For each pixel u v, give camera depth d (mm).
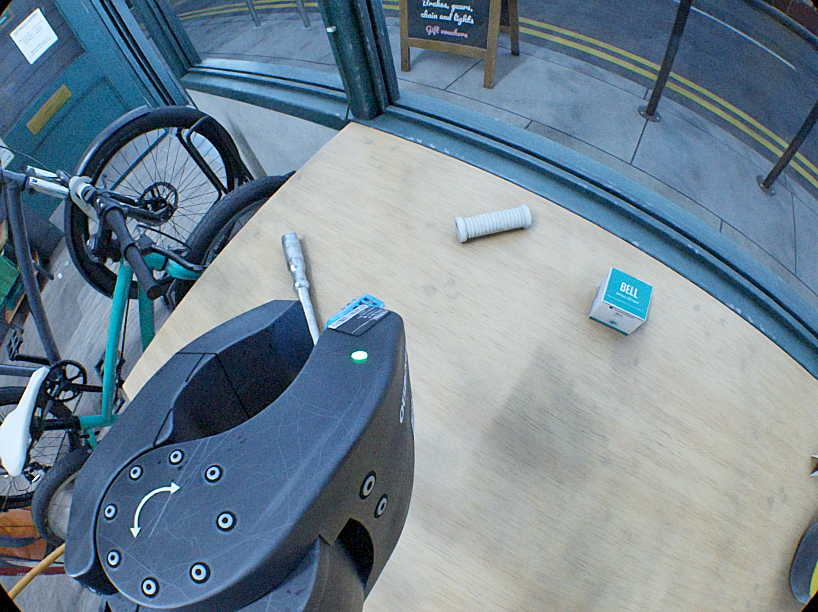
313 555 62
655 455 344
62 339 1244
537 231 491
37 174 553
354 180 577
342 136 632
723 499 296
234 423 112
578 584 296
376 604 316
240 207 703
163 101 1751
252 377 118
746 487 292
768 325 374
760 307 388
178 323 509
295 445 73
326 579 64
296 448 72
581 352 413
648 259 450
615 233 476
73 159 1324
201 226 653
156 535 51
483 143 560
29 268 596
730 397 349
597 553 308
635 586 278
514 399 402
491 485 364
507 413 396
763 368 351
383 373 95
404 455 116
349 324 119
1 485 922
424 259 495
